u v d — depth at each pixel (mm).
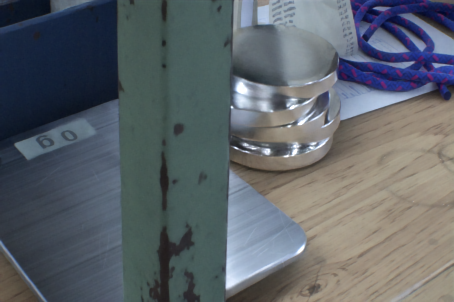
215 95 356
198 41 342
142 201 369
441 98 781
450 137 726
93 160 639
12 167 628
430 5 912
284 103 661
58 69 709
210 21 343
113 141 661
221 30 348
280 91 660
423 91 786
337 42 778
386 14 884
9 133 697
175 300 376
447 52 854
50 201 596
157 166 353
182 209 363
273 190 654
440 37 882
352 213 634
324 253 596
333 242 606
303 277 575
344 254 596
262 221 587
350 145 710
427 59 801
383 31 887
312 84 665
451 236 616
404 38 858
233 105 655
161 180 354
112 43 735
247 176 668
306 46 714
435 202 649
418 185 667
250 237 573
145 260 377
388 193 657
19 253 550
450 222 629
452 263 593
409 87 780
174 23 332
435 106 768
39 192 604
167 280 370
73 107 729
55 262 544
